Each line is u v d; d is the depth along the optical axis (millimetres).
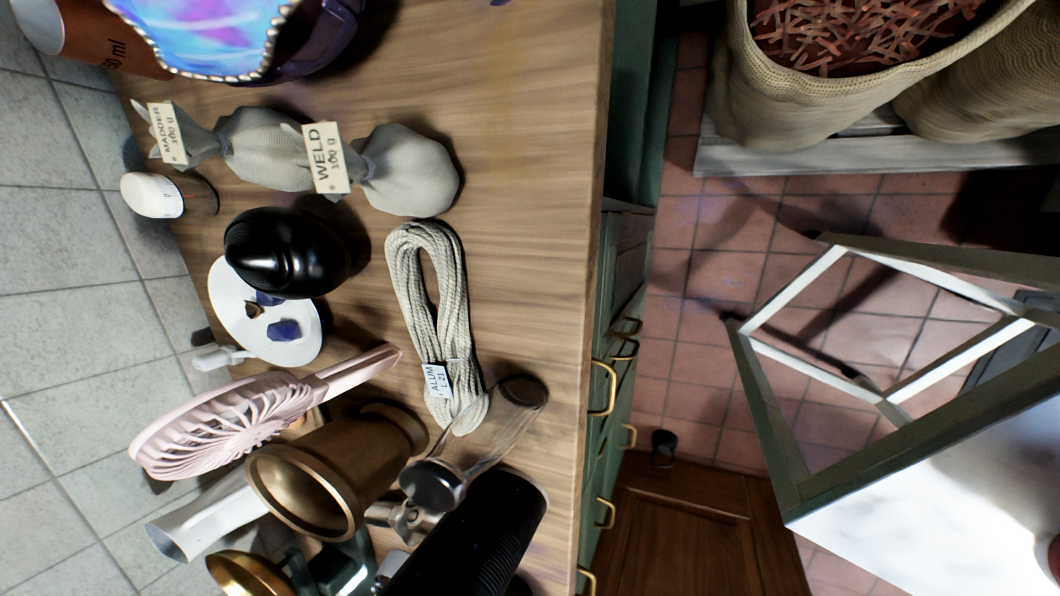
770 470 431
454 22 262
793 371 1087
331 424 399
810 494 359
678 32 800
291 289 316
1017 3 360
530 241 306
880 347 984
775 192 936
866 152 771
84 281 434
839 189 888
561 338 331
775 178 925
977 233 831
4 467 402
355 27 257
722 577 906
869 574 1251
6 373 393
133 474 503
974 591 314
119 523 498
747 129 672
